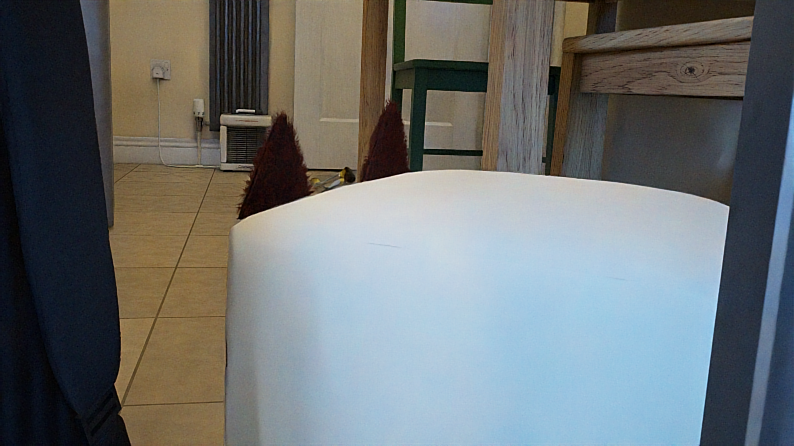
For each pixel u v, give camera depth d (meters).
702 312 0.338
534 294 0.365
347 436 0.410
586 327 0.352
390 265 0.401
